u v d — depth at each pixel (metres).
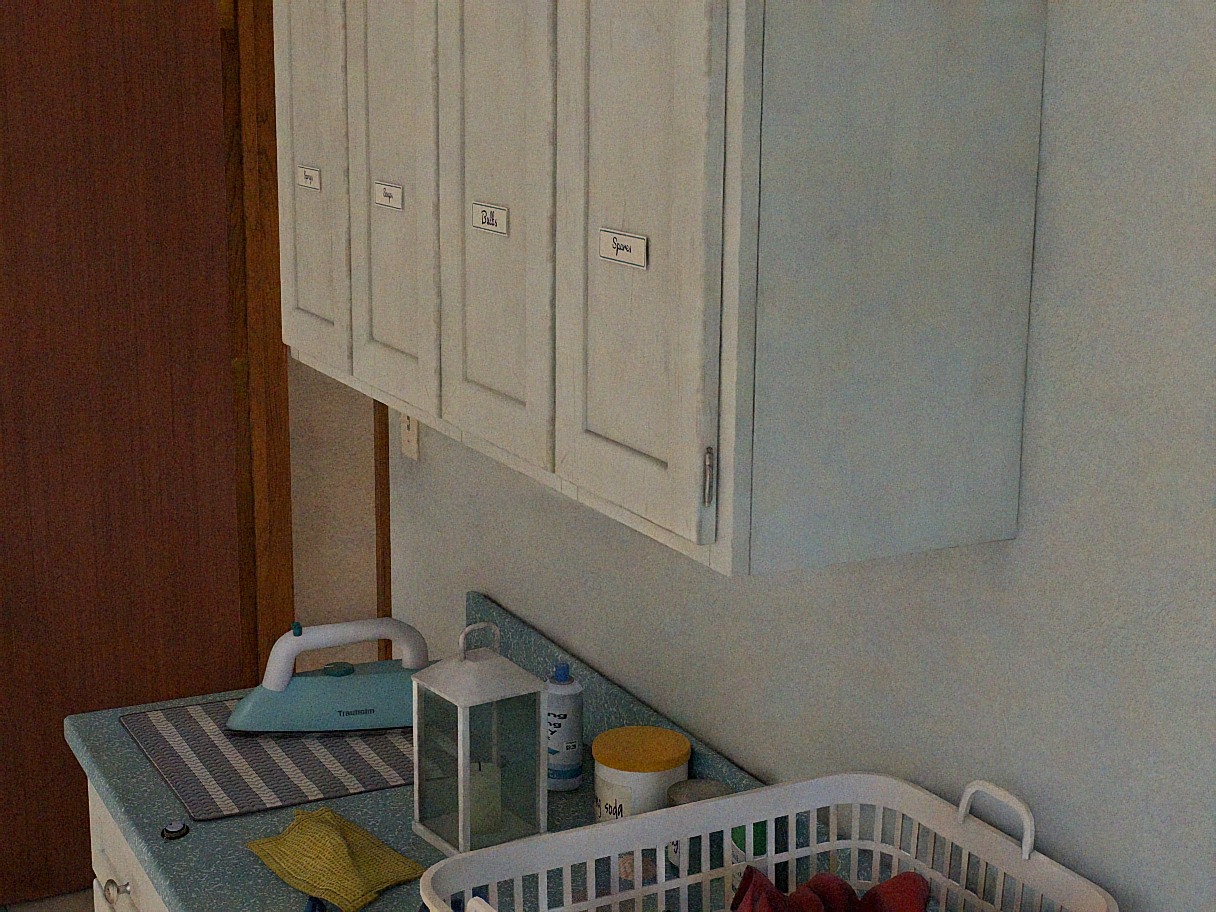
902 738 1.870
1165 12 1.460
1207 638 1.479
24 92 3.632
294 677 2.479
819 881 1.704
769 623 2.081
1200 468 1.470
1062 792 1.655
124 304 3.807
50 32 3.634
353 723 2.475
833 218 1.522
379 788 2.314
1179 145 1.459
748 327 1.505
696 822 1.736
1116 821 1.595
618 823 1.694
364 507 4.320
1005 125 1.583
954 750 1.793
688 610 2.249
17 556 3.800
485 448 1.992
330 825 2.160
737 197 1.482
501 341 1.882
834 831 1.818
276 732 2.469
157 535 3.936
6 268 3.679
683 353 1.542
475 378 1.965
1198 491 1.474
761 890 1.652
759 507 1.544
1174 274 1.476
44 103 3.654
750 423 1.524
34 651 3.855
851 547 1.596
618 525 2.397
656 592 2.319
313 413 4.218
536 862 1.657
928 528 1.631
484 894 1.869
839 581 1.947
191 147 3.813
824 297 1.533
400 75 2.067
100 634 3.917
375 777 2.346
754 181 1.481
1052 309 1.610
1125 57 1.503
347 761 2.397
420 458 3.017
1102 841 1.613
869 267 1.548
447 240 1.982
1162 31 1.464
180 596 3.987
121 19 3.695
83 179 3.719
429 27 1.974
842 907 1.676
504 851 1.639
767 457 1.538
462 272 1.964
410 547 3.096
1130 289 1.522
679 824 1.727
